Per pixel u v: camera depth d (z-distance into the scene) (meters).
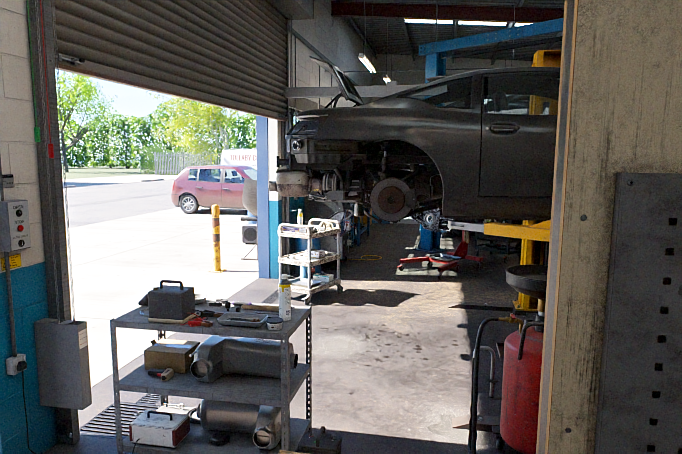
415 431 3.299
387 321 5.508
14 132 2.742
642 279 0.659
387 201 3.890
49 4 2.812
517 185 3.647
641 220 0.650
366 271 7.911
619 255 0.660
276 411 2.868
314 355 4.550
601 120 0.662
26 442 2.894
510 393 2.765
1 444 2.730
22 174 2.804
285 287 2.772
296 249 7.649
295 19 7.067
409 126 3.710
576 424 0.719
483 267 8.263
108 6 3.339
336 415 3.496
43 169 2.902
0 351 2.701
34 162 2.883
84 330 2.920
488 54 14.678
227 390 2.769
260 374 2.911
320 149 4.063
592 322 0.697
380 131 3.743
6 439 2.762
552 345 0.726
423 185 4.491
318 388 3.902
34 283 2.913
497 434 3.034
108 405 3.613
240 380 2.894
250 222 11.932
